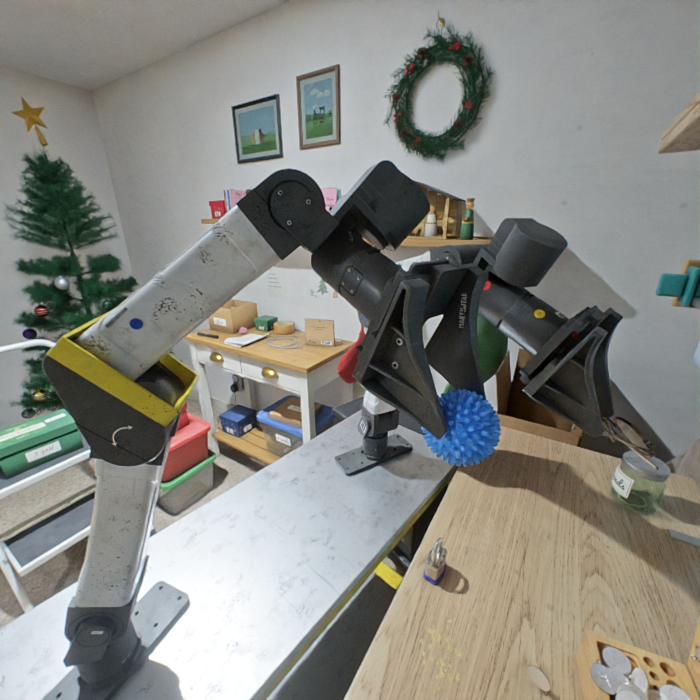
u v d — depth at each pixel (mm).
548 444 834
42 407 1841
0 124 1853
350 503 699
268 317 1770
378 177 304
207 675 431
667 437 1068
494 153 1094
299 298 1726
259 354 1431
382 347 265
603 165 962
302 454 850
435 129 1165
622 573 523
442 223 1213
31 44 1612
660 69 852
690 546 567
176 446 1454
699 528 601
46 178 1638
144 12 1375
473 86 1043
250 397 2084
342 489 737
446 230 1110
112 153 2235
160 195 2091
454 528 602
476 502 659
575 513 633
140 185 2172
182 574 557
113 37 1554
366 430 770
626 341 1052
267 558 583
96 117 2201
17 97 1889
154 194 2121
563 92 962
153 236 2261
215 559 582
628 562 540
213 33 1525
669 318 982
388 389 283
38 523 1237
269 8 1352
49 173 1637
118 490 338
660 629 450
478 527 604
